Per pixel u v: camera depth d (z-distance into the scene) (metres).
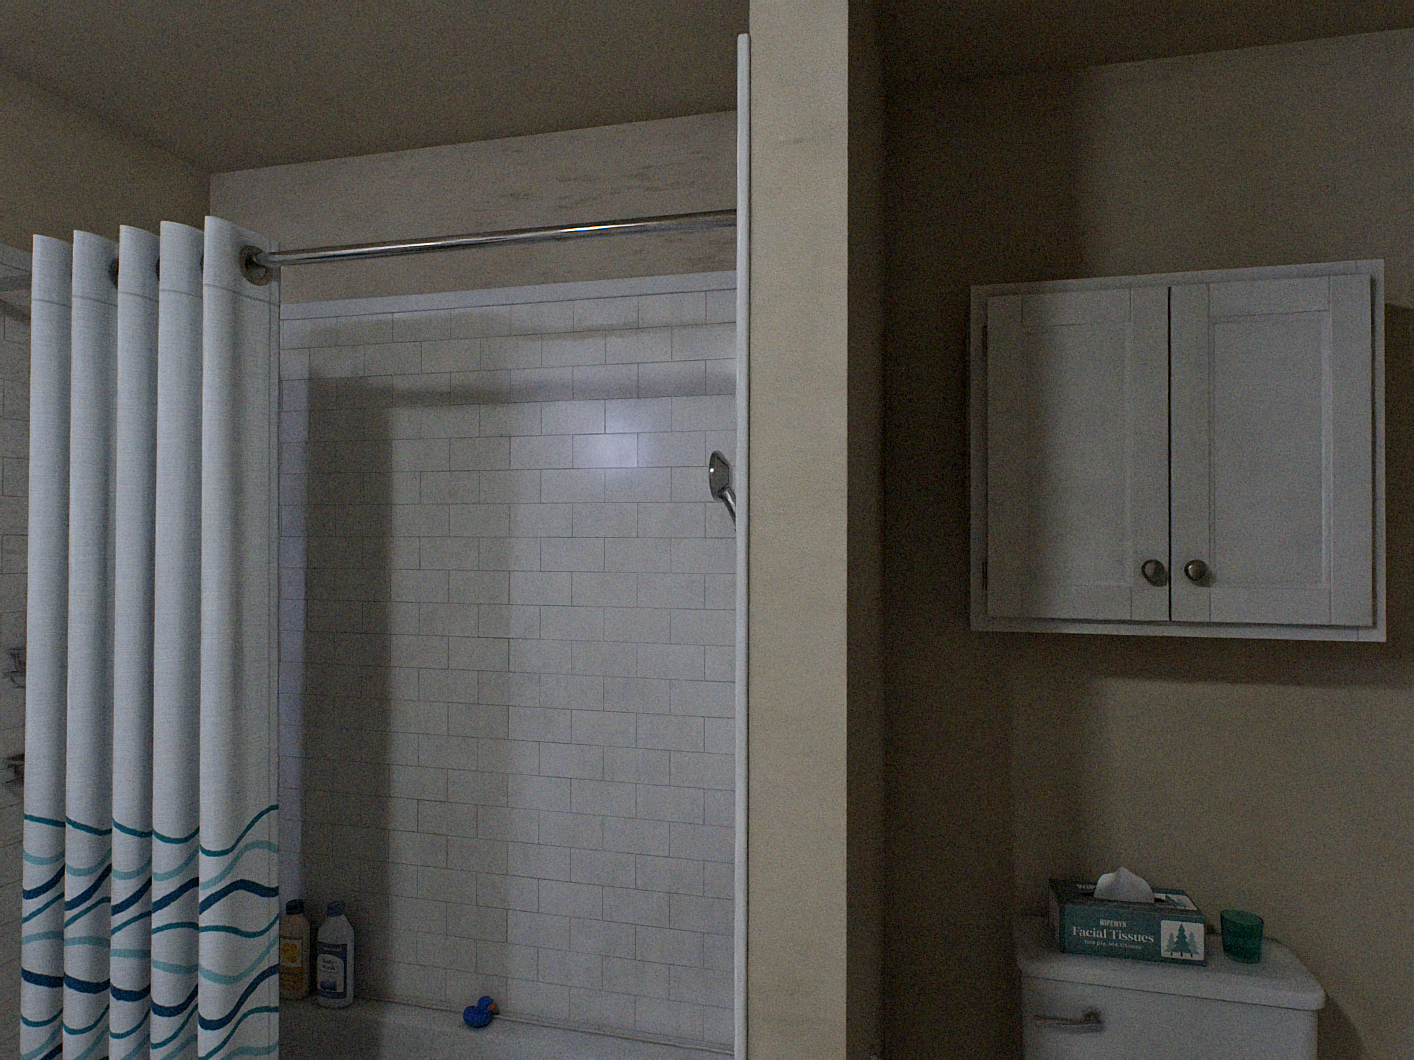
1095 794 1.655
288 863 2.090
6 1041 1.693
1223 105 1.615
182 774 1.411
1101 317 1.456
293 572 2.097
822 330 0.955
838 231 0.952
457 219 2.008
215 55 1.645
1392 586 1.539
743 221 0.972
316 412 2.086
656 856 1.861
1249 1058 1.404
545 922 1.923
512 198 1.974
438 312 2.008
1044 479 1.481
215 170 2.160
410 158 2.040
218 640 1.377
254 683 1.441
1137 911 1.479
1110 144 1.662
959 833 1.716
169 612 1.399
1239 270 1.424
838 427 0.949
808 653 0.954
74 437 1.439
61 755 1.492
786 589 0.961
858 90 1.084
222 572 1.382
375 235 2.061
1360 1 1.468
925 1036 1.727
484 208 1.991
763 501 0.969
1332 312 1.372
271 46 1.615
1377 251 1.551
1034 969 1.479
